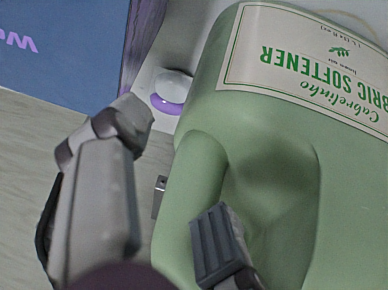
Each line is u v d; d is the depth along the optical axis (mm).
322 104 162
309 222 142
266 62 170
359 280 125
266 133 155
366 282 125
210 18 227
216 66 175
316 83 168
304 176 153
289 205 165
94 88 170
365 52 195
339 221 133
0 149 443
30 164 439
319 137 151
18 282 361
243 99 158
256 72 166
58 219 66
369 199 142
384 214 141
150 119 117
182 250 141
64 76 168
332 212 134
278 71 167
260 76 164
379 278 127
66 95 179
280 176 162
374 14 197
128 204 63
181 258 139
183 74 261
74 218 58
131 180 71
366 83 180
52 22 143
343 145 153
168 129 327
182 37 244
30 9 139
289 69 169
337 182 142
